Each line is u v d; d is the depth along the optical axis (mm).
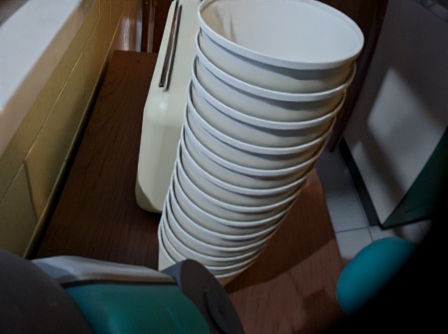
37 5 361
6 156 223
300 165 116
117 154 389
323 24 145
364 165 1028
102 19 556
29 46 275
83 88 453
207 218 144
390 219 725
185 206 156
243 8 170
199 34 157
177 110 240
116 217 299
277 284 195
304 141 113
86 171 364
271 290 191
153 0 1303
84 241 272
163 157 252
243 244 140
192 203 148
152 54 621
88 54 469
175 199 169
